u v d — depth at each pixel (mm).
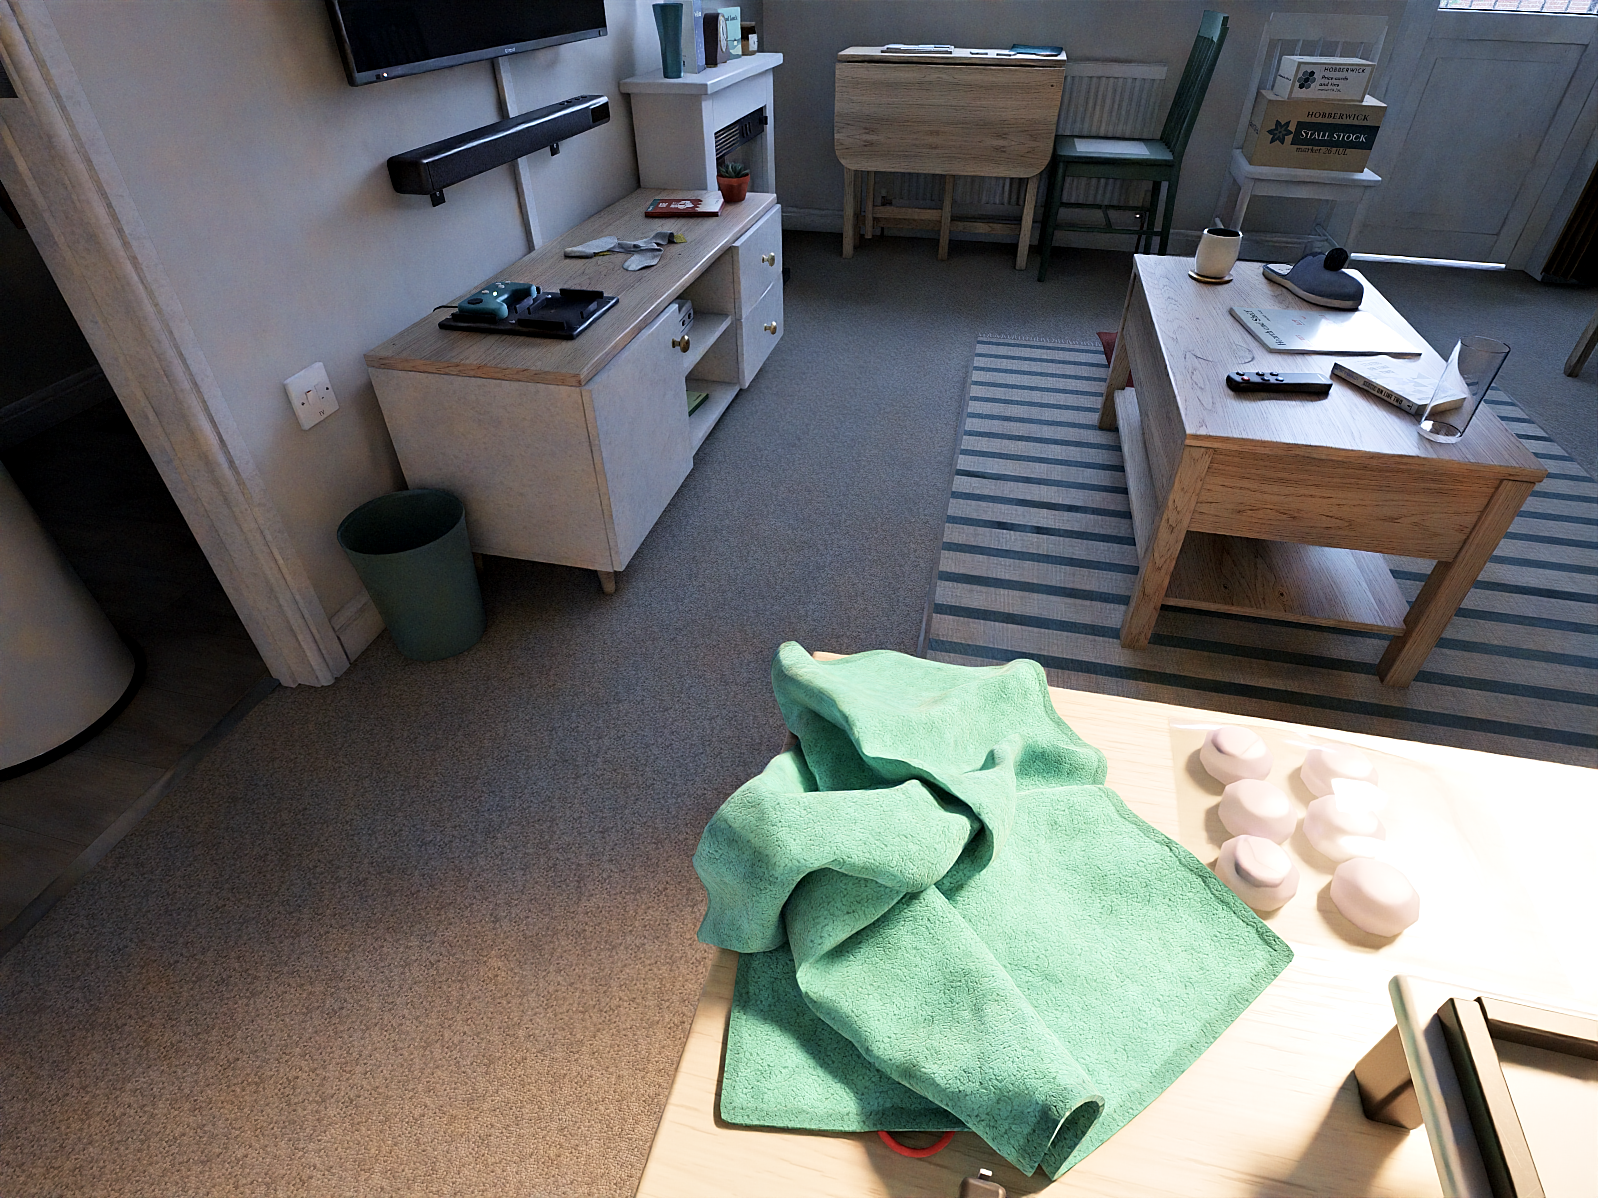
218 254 1153
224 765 1326
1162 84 3094
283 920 1113
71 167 939
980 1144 223
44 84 895
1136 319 1891
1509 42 2960
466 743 1363
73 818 1243
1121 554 1771
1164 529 1368
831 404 2359
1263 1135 224
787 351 2668
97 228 980
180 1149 894
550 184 1973
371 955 1074
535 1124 918
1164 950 264
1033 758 316
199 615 1628
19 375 2206
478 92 1659
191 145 1089
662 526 1869
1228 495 1312
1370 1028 246
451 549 1411
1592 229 3012
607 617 1617
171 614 1631
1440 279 3259
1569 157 3099
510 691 1458
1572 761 1313
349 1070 962
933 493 1975
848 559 1765
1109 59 3156
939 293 3108
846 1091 231
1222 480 1299
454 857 1191
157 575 1734
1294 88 2644
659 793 1281
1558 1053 196
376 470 1532
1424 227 3379
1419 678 1467
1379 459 1211
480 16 1516
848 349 2679
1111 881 280
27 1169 876
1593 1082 191
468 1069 963
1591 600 1639
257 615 1364
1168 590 1485
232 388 1207
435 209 1586
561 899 1138
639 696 1447
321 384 1362
